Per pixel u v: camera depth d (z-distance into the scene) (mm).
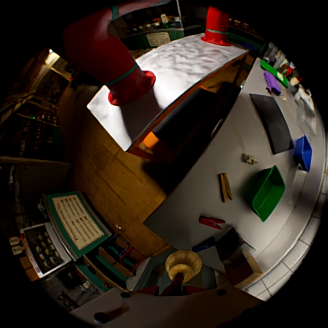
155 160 534
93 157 1450
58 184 1529
